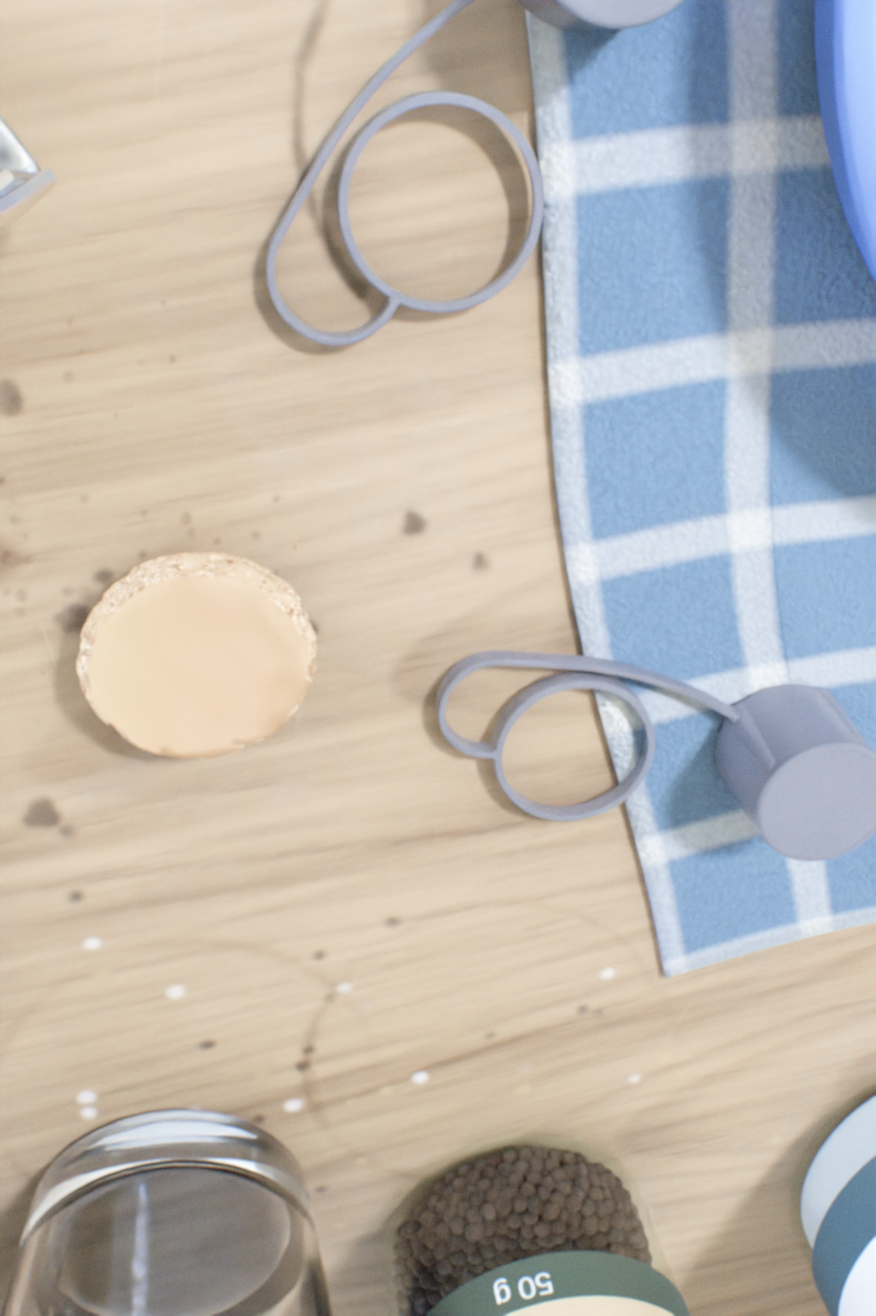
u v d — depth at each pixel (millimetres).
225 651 213
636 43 197
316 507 223
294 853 254
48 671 228
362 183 201
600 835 266
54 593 222
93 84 188
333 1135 290
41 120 189
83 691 215
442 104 198
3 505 213
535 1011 284
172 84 190
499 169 203
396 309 210
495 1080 292
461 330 214
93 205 195
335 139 192
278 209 200
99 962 258
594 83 198
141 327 204
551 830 263
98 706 214
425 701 244
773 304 220
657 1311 263
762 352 223
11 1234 286
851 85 178
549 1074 294
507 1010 283
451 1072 288
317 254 204
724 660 250
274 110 194
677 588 240
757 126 206
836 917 284
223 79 191
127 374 207
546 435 224
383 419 218
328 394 214
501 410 221
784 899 279
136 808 243
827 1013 301
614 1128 305
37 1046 264
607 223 208
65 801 240
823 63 196
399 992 275
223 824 248
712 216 211
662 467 229
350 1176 297
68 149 191
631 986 286
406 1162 298
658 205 208
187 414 212
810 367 226
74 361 205
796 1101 312
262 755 243
